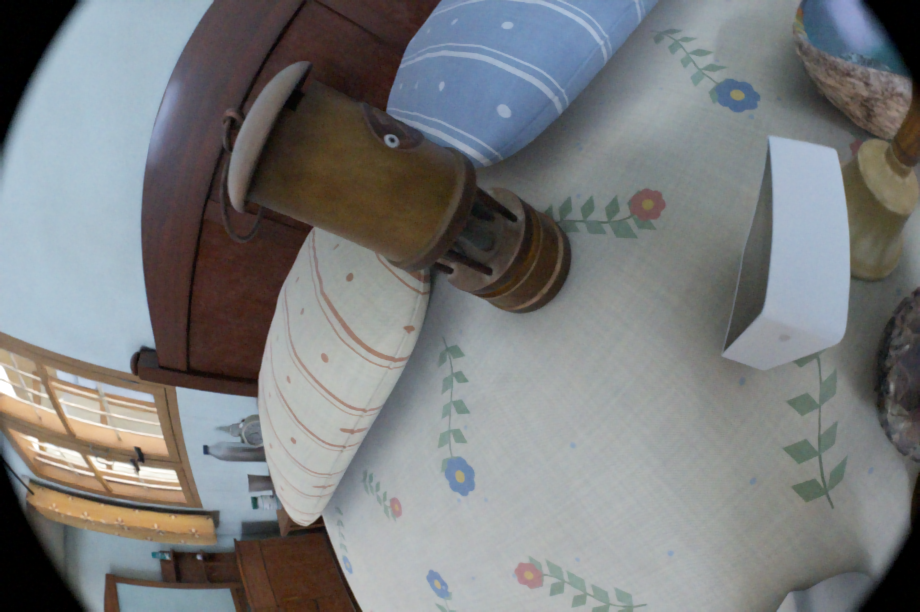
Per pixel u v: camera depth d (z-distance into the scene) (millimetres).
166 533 625
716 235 138
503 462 211
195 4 157
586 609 125
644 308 166
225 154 354
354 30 343
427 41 240
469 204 135
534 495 188
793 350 56
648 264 170
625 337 171
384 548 294
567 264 206
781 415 90
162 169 278
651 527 124
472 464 234
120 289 337
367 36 362
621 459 153
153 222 310
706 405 124
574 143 229
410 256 145
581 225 213
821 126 74
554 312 215
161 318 402
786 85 88
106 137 179
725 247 133
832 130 67
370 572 306
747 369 112
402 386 329
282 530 612
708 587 79
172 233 348
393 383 275
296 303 309
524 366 220
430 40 232
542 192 246
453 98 211
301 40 308
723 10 115
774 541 64
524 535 182
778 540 62
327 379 256
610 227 195
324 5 280
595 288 194
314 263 325
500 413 224
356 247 288
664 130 170
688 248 152
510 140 204
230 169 77
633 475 145
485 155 217
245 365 618
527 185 257
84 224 212
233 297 512
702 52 141
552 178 240
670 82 166
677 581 96
